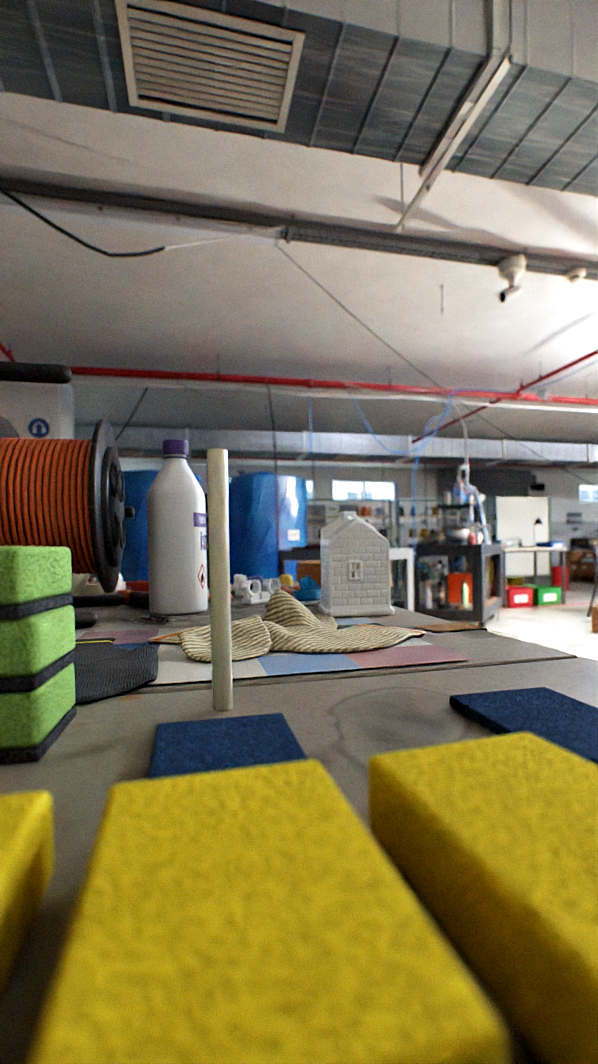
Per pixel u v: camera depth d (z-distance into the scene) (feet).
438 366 16.785
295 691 0.987
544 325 13.697
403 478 38.580
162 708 0.892
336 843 0.340
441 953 0.245
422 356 15.878
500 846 0.332
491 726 0.741
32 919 0.368
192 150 7.485
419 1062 0.196
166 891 0.294
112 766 0.650
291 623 1.617
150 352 15.144
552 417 23.710
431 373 17.464
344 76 5.035
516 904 0.282
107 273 10.760
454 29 4.776
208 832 0.356
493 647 1.368
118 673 1.066
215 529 0.859
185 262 10.416
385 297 12.055
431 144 5.898
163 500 2.165
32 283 11.090
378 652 1.312
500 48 4.794
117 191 8.309
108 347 14.687
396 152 6.001
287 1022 0.211
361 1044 0.201
